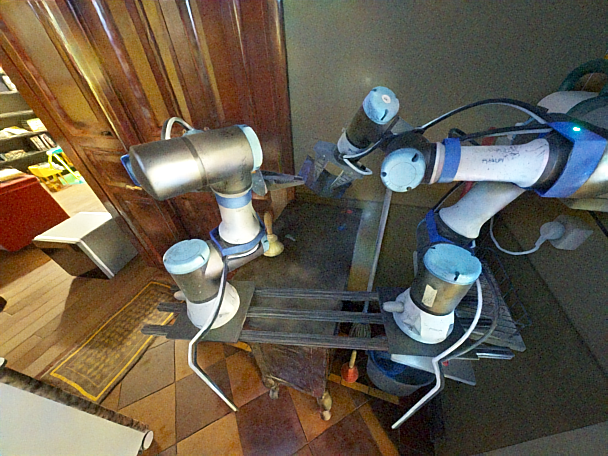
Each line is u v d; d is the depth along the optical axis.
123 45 0.894
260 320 0.564
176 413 1.164
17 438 0.590
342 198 0.998
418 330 0.469
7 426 0.572
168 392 1.243
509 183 0.365
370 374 1.208
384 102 0.370
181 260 0.420
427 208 0.899
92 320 1.635
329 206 0.997
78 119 1.136
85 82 0.971
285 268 0.704
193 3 0.730
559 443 0.469
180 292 0.548
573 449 0.441
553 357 0.519
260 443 1.056
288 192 1.058
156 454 1.043
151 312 1.658
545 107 0.500
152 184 0.269
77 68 0.939
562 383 0.487
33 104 1.196
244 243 0.463
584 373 0.447
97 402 1.216
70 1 0.839
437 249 0.411
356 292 0.593
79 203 3.179
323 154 0.538
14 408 0.589
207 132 0.310
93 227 1.795
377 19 0.609
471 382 0.795
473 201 0.411
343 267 0.696
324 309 0.580
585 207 0.357
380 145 0.419
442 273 0.374
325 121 0.817
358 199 0.975
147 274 1.984
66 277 2.003
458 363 0.845
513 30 0.545
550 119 0.297
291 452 1.026
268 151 0.972
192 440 1.076
